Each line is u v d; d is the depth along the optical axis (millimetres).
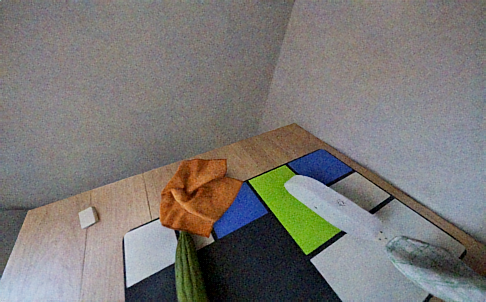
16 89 215
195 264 180
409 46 184
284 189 276
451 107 181
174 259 202
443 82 176
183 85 328
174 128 448
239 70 356
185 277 164
